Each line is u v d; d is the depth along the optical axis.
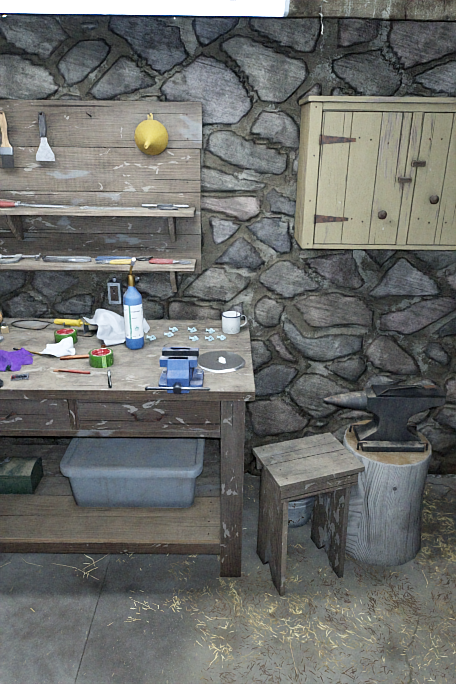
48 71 2.096
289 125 2.166
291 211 2.294
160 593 2.075
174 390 1.678
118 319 2.283
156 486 2.201
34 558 2.239
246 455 2.761
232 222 2.325
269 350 2.551
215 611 1.996
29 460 2.367
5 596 2.053
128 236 2.303
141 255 2.334
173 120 2.128
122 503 2.244
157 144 2.092
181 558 2.248
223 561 2.121
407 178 1.965
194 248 2.323
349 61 2.079
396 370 2.578
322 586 2.116
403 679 1.756
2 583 2.113
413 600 2.057
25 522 2.161
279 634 1.910
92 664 1.793
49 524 2.152
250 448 2.754
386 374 2.603
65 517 2.192
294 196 2.288
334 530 2.141
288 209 2.289
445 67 2.086
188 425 1.885
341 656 1.831
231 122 2.166
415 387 2.153
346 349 2.534
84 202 2.248
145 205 2.206
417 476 2.108
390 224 2.045
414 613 1.999
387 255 2.367
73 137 2.152
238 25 2.044
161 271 2.361
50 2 1.382
